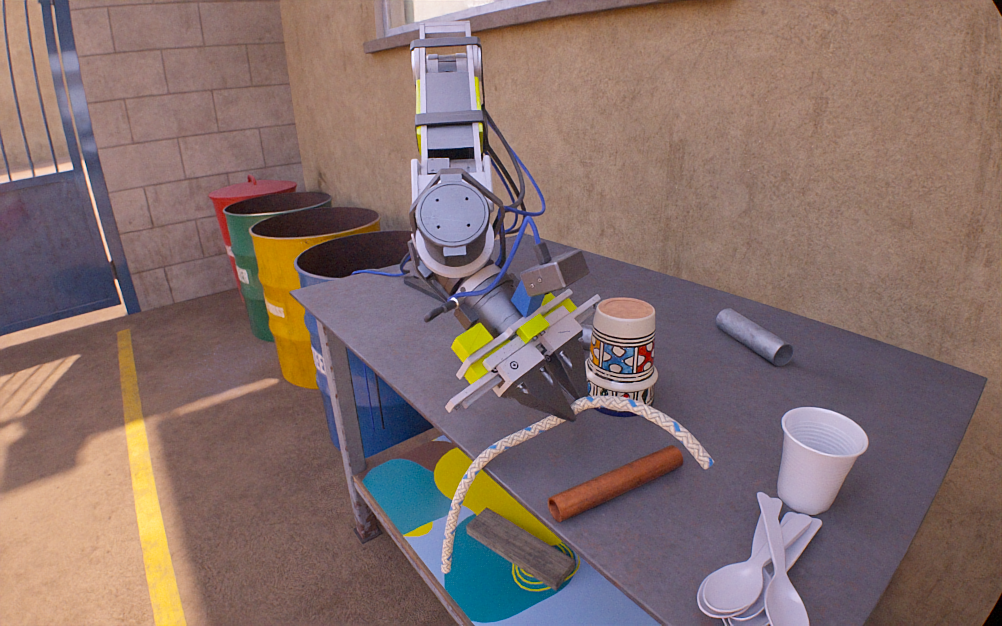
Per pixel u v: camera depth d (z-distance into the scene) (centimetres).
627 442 52.4
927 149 63.2
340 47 202.9
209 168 252.9
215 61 239.0
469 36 60.7
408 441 119.8
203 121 244.4
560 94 116.2
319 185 265.7
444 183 42.6
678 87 92.2
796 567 36.9
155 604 99.9
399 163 187.8
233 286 278.1
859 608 32.8
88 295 238.2
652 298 86.9
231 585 105.5
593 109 109.7
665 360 67.5
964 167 59.9
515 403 59.7
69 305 234.0
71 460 144.0
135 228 240.1
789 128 78.3
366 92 194.4
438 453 115.1
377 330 79.5
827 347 68.4
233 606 100.6
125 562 109.9
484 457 49.4
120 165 227.9
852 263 75.9
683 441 41.3
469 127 55.6
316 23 216.5
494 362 44.8
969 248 61.8
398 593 104.0
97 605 98.4
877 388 58.3
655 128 98.7
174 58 227.7
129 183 232.6
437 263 45.6
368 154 207.4
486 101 138.1
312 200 232.6
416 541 92.4
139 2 211.0
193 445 151.6
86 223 228.9
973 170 59.0
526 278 43.5
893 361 63.8
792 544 37.7
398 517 98.0
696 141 92.5
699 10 84.5
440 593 83.2
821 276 80.5
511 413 57.9
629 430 54.2
